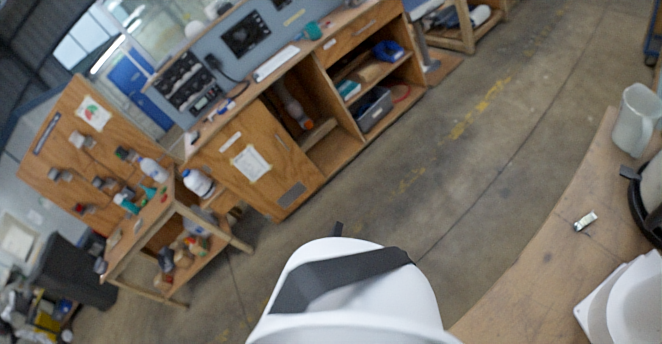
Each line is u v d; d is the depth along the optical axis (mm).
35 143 1065
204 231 1801
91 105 1207
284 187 1672
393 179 1652
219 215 1937
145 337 1880
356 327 53
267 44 1488
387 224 1482
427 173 1545
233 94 1436
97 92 1216
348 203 1720
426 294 89
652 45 852
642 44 1012
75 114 1167
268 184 1598
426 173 1549
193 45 1277
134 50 4417
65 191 1315
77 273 2152
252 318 1520
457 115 1682
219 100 1521
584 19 1480
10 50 2766
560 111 1248
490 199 1236
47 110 2460
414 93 1912
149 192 1510
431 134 1706
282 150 1525
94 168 1385
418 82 1912
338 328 52
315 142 2018
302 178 1708
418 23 1814
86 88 1144
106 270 1323
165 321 1884
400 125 1908
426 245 1286
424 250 1276
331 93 1586
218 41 1337
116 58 4274
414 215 1427
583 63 1297
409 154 1704
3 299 2368
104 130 1324
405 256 106
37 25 2953
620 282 186
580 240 298
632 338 139
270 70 1341
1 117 3181
